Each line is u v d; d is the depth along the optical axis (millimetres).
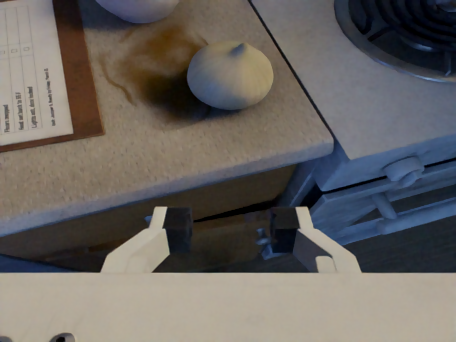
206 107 361
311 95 369
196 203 452
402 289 111
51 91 361
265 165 345
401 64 384
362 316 103
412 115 360
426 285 112
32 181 324
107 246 527
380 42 439
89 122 348
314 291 110
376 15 458
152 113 357
